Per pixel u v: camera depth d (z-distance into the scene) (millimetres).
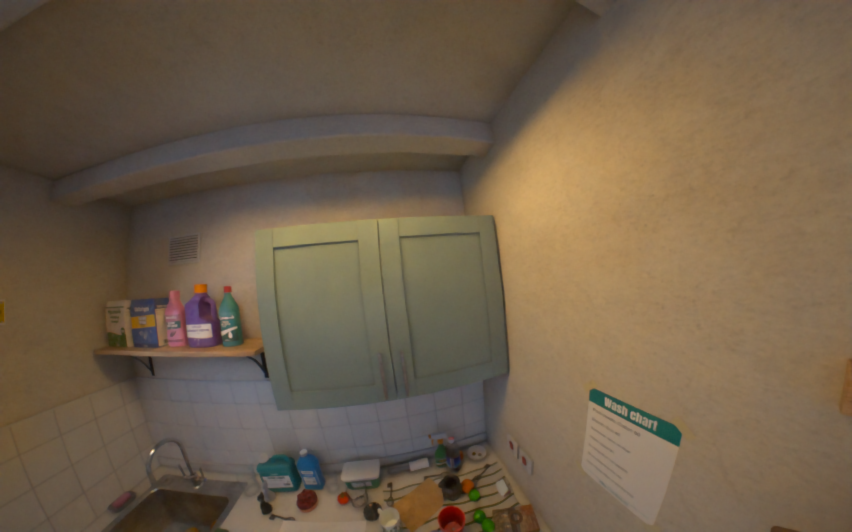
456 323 713
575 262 432
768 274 106
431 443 909
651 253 261
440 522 482
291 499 561
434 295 704
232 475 598
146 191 565
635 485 225
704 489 120
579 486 357
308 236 613
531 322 611
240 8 189
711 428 143
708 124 144
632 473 239
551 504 439
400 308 665
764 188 102
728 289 151
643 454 231
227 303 645
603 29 228
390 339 647
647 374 259
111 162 323
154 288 633
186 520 368
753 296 122
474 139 677
